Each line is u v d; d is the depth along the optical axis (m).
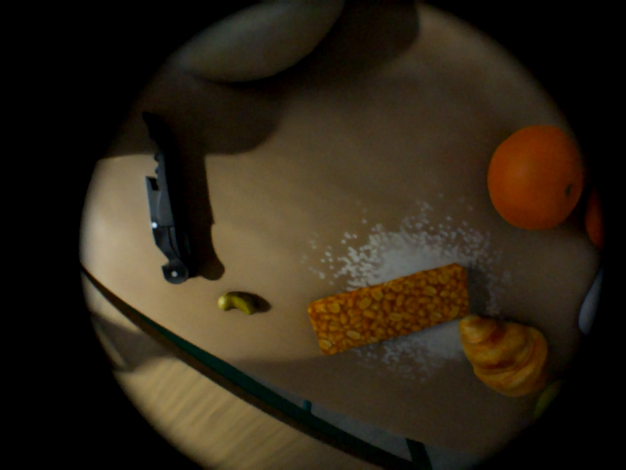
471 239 0.172
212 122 0.141
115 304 0.241
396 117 0.148
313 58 0.136
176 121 0.138
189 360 0.267
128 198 0.147
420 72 0.141
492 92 0.146
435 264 0.174
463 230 0.169
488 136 0.154
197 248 0.160
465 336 0.173
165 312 0.170
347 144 0.150
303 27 0.105
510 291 0.185
